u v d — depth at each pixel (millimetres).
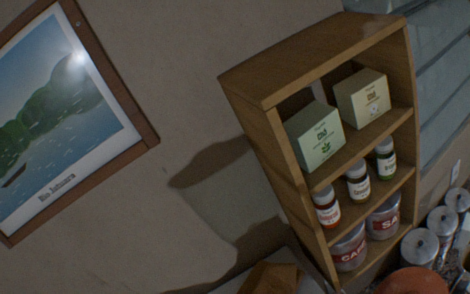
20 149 364
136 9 366
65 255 472
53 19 316
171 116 452
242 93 360
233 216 580
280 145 345
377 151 489
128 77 403
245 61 450
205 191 531
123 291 560
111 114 406
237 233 604
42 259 455
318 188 405
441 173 923
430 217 946
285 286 517
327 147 424
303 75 320
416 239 894
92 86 379
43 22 311
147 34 388
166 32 397
